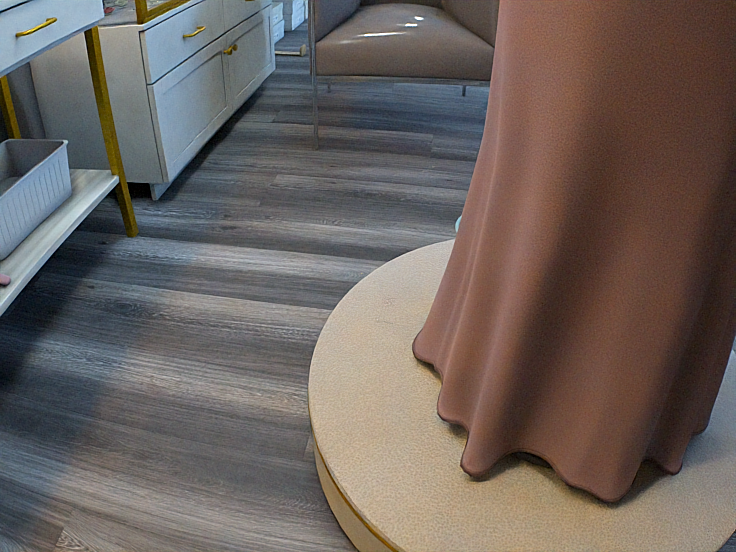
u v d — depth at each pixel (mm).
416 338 1025
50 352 1260
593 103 502
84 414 1119
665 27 430
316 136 2088
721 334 639
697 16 412
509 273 678
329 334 1071
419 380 982
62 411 1120
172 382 1208
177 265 1546
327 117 2380
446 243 1312
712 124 467
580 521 751
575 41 481
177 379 1215
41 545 857
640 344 625
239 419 1135
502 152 631
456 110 2472
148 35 1462
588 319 654
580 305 648
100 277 1499
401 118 2380
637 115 492
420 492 803
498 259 694
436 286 1187
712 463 809
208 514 954
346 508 835
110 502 954
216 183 1918
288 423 1131
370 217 1747
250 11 2224
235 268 1538
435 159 2071
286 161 2047
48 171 1300
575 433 732
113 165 1499
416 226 1710
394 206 1800
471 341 782
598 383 680
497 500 789
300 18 3809
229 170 1994
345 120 2354
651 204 539
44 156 1393
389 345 1050
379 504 787
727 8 399
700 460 817
